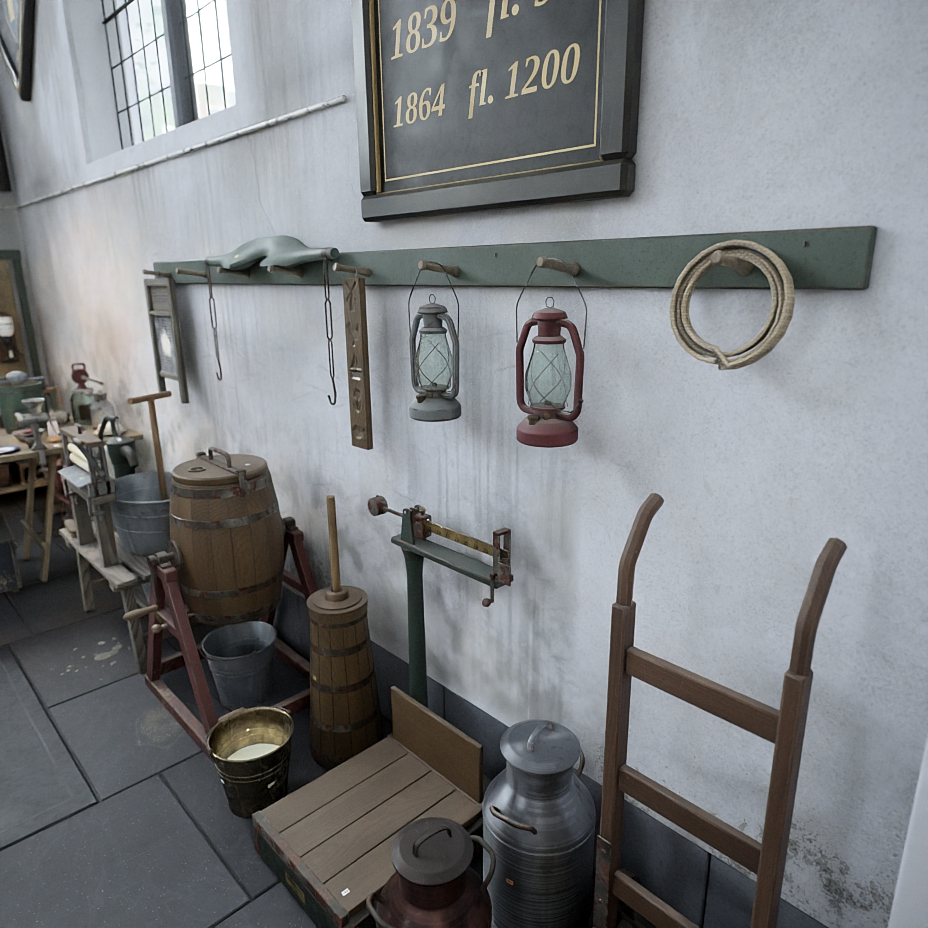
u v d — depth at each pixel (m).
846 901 1.343
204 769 2.268
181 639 2.282
